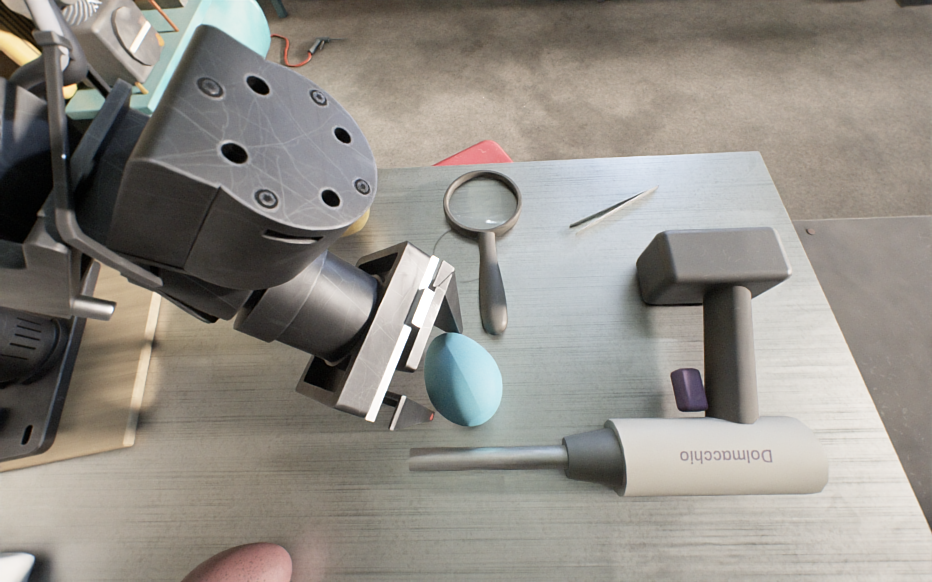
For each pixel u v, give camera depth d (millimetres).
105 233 122
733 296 293
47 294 131
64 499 298
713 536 266
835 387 304
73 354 336
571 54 1808
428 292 215
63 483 303
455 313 271
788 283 344
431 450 271
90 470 306
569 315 342
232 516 287
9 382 321
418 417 245
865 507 269
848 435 289
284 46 1953
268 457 304
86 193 120
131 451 311
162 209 104
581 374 319
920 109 1550
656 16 1901
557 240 376
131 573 275
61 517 293
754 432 250
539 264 365
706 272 288
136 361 334
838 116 1556
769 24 1830
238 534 282
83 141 115
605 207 390
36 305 140
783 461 239
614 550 266
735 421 258
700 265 290
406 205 404
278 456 304
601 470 251
